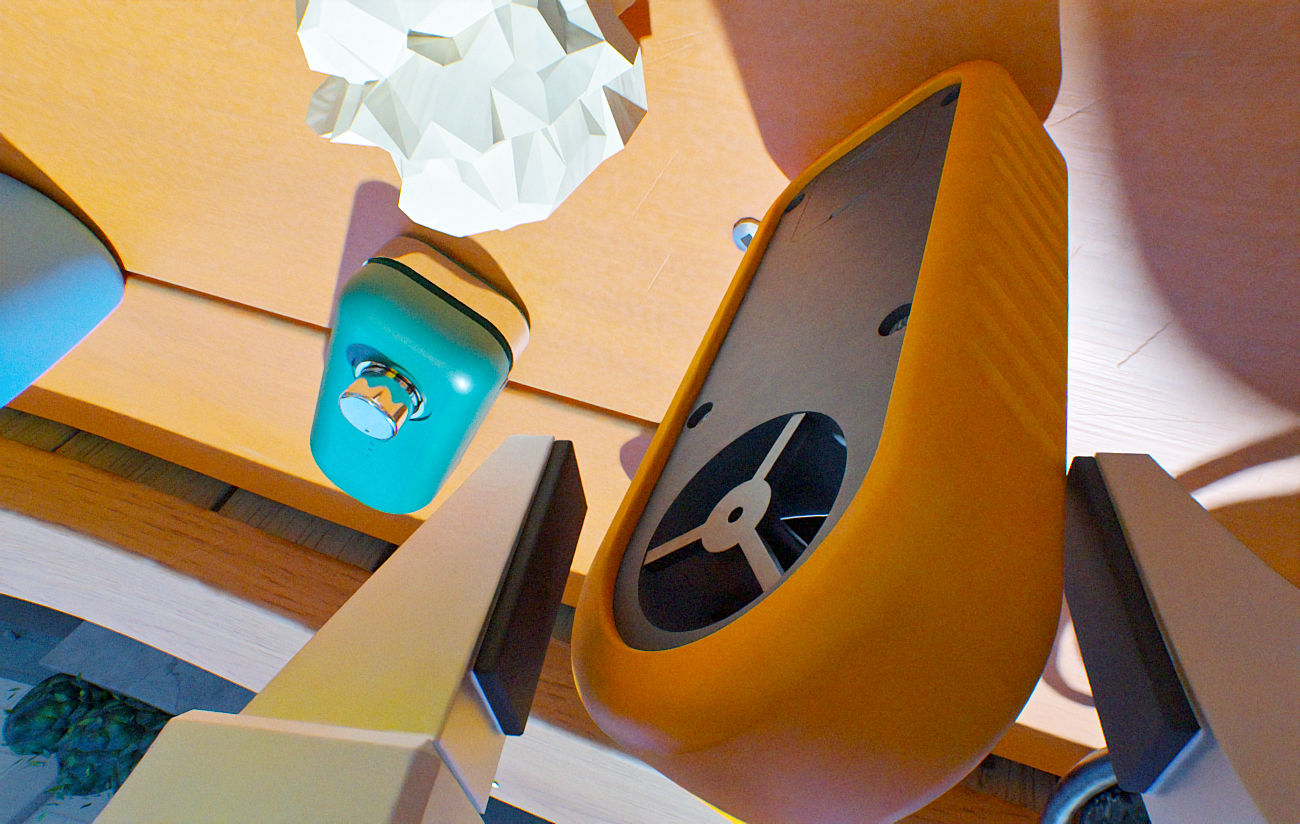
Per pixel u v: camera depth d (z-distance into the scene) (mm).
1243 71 107
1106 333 142
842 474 85
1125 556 63
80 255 231
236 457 328
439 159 116
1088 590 67
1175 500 66
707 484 88
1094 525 66
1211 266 126
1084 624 68
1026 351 74
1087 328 142
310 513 344
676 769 63
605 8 110
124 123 197
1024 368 74
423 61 104
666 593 82
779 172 142
